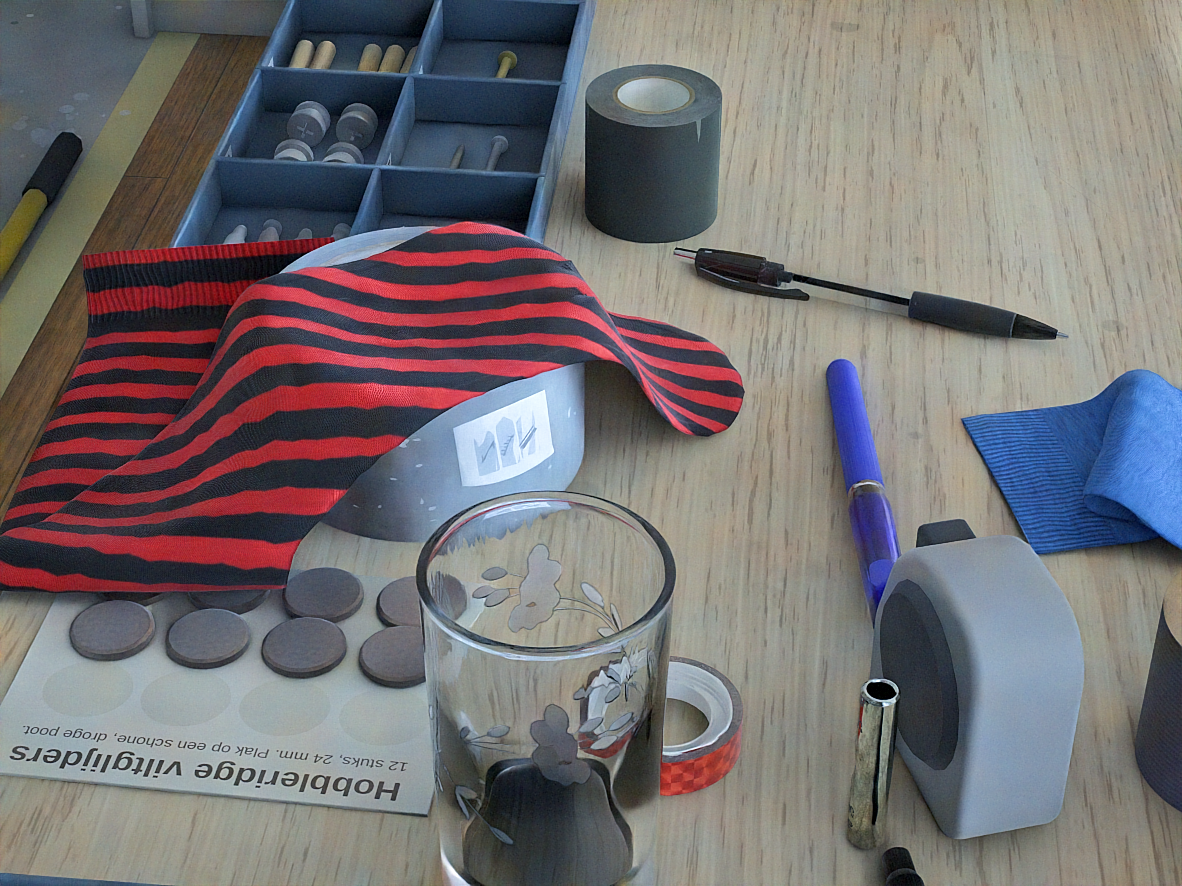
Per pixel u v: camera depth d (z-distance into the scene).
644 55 0.954
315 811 0.590
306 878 0.571
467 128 0.892
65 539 0.657
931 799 0.586
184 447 0.692
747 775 0.602
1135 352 0.769
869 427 0.715
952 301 0.776
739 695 0.609
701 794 0.596
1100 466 0.685
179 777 0.599
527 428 0.673
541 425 0.677
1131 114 0.912
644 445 0.724
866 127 0.902
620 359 0.678
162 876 0.572
